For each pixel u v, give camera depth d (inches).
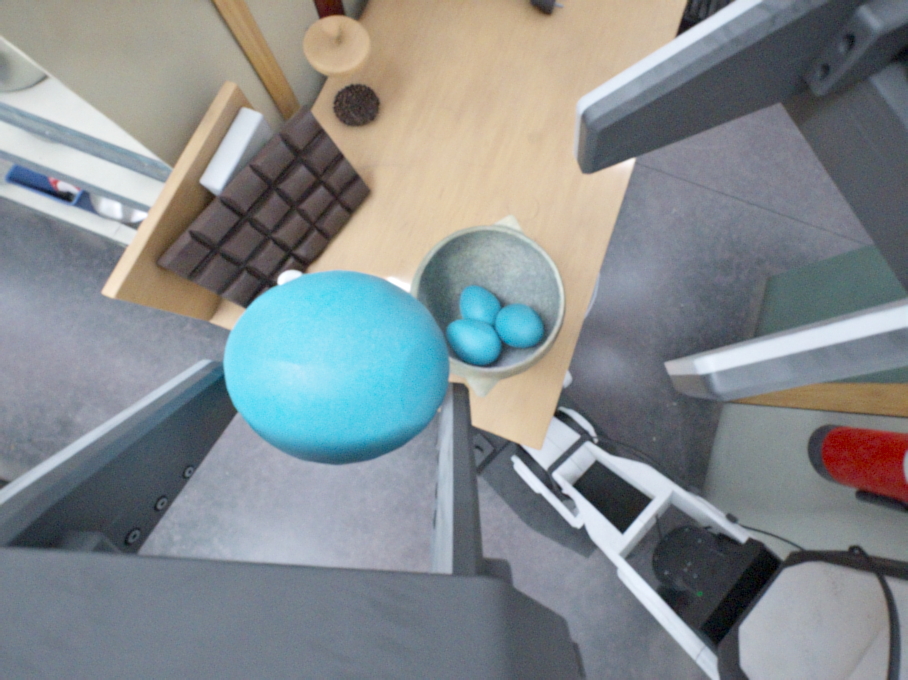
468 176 20.55
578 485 24.29
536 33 22.40
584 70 22.00
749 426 46.57
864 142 2.88
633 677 45.89
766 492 41.16
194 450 3.40
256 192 15.41
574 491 21.90
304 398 2.59
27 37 9.96
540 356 13.76
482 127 21.13
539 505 43.00
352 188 18.85
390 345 2.76
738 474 45.53
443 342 3.41
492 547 48.18
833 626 8.86
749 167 59.32
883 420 33.04
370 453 3.01
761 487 41.96
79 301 52.65
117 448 2.59
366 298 2.93
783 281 52.63
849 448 29.57
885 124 2.69
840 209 58.37
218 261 15.51
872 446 28.17
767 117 61.11
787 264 56.45
